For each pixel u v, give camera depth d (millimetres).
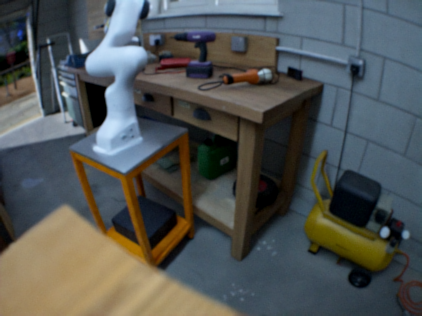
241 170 1022
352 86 999
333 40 1005
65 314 158
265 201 1330
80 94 2017
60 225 250
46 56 3042
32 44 2687
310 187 1488
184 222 1386
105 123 934
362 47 916
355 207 1003
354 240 1051
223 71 1255
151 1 1754
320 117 1254
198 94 927
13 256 200
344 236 1085
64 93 2572
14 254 202
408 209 1036
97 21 2358
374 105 1003
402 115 909
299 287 1154
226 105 858
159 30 1793
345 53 995
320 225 1167
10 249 207
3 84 7831
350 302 1017
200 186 1539
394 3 673
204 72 1105
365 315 924
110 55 798
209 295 1147
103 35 2378
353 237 1057
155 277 205
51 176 2004
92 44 2692
